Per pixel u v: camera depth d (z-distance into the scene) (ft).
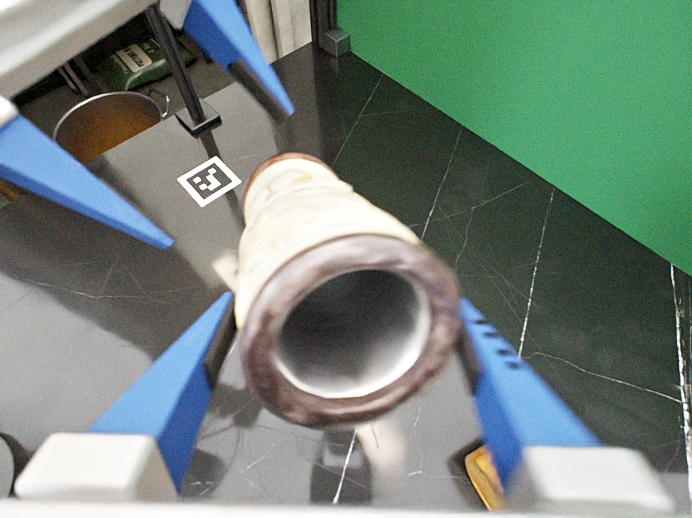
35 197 2.004
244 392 1.538
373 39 2.402
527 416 0.289
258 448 1.440
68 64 6.568
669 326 1.683
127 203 0.444
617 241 1.894
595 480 0.236
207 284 1.768
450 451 1.439
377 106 2.358
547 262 1.834
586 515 0.195
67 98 6.521
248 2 2.959
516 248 1.871
